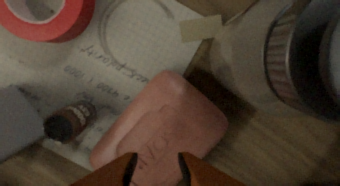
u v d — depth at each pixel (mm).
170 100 128
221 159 163
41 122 158
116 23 147
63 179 171
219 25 145
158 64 151
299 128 157
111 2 145
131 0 144
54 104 159
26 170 171
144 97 132
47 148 167
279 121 157
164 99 128
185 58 150
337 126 156
